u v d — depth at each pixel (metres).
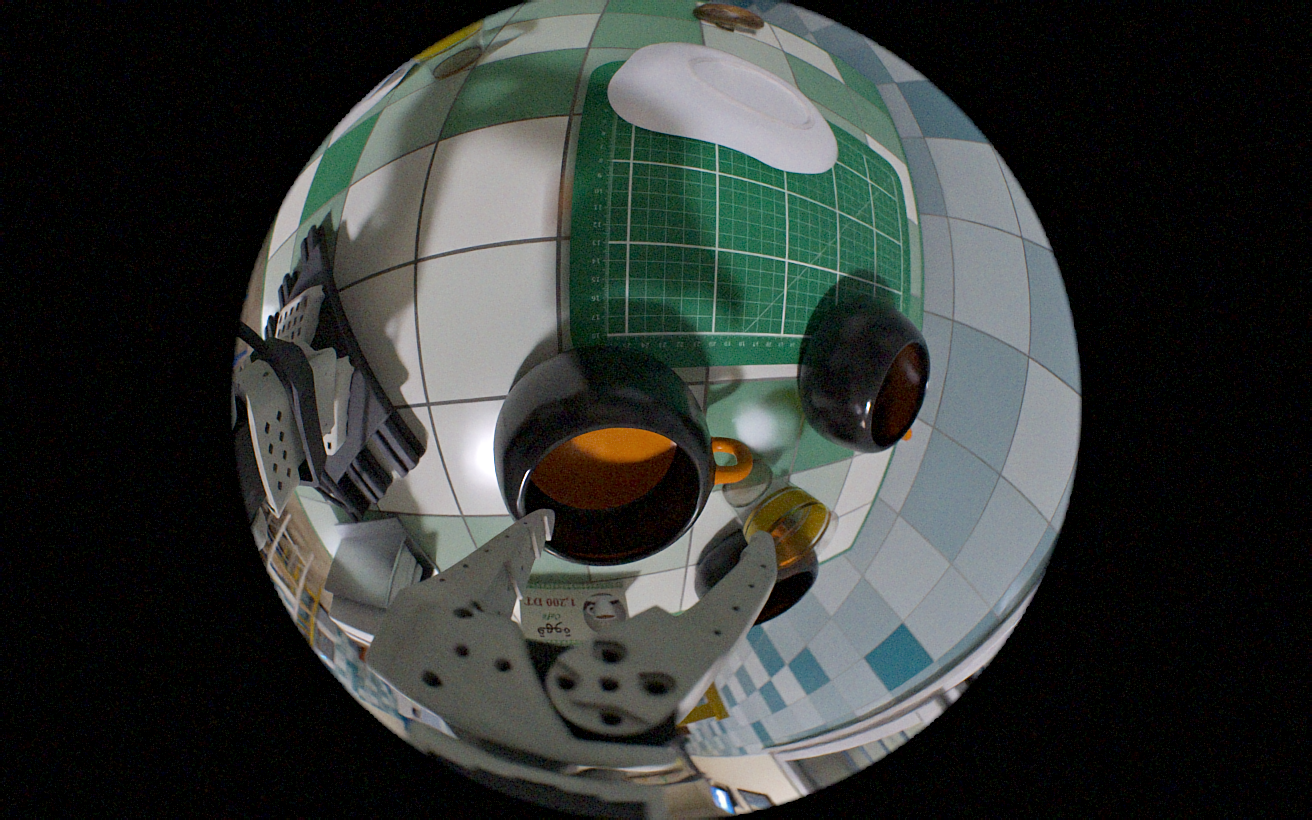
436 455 0.165
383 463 0.153
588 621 0.206
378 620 0.090
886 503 0.390
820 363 0.181
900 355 0.203
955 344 0.255
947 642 0.149
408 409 0.150
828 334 0.177
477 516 0.187
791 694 0.509
